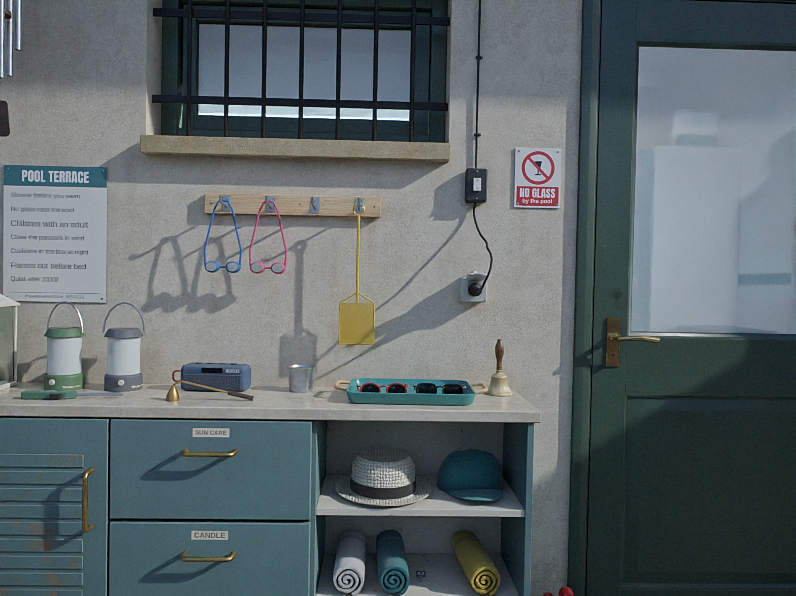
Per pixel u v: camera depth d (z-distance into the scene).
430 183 1.822
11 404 1.484
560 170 1.828
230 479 1.504
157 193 1.799
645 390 1.858
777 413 1.876
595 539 1.864
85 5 1.781
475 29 1.815
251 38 1.954
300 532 1.512
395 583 1.575
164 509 1.501
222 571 1.509
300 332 1.821
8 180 1.782
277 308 1.818
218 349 1.815
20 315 1.796
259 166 1.806
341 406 1.534
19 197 1.784
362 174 1.816
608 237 1.844
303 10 1.833
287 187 1.810
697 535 1.878
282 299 1.817
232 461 1.503
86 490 1.457
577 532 1.846
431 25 1.940
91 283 1.795
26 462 1.485
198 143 1.755
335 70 1.964
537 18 1.820
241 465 1.504
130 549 1.501
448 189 1.824
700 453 1.872
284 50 1.958
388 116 1.973
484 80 1.820
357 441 1.822
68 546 1.493
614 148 1.838
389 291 1.826
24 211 1.785
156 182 1.799
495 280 1.835
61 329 1.661
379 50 1.967
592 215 1.827
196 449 1.500
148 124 1.813
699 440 1.871
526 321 1.840
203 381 1.690
